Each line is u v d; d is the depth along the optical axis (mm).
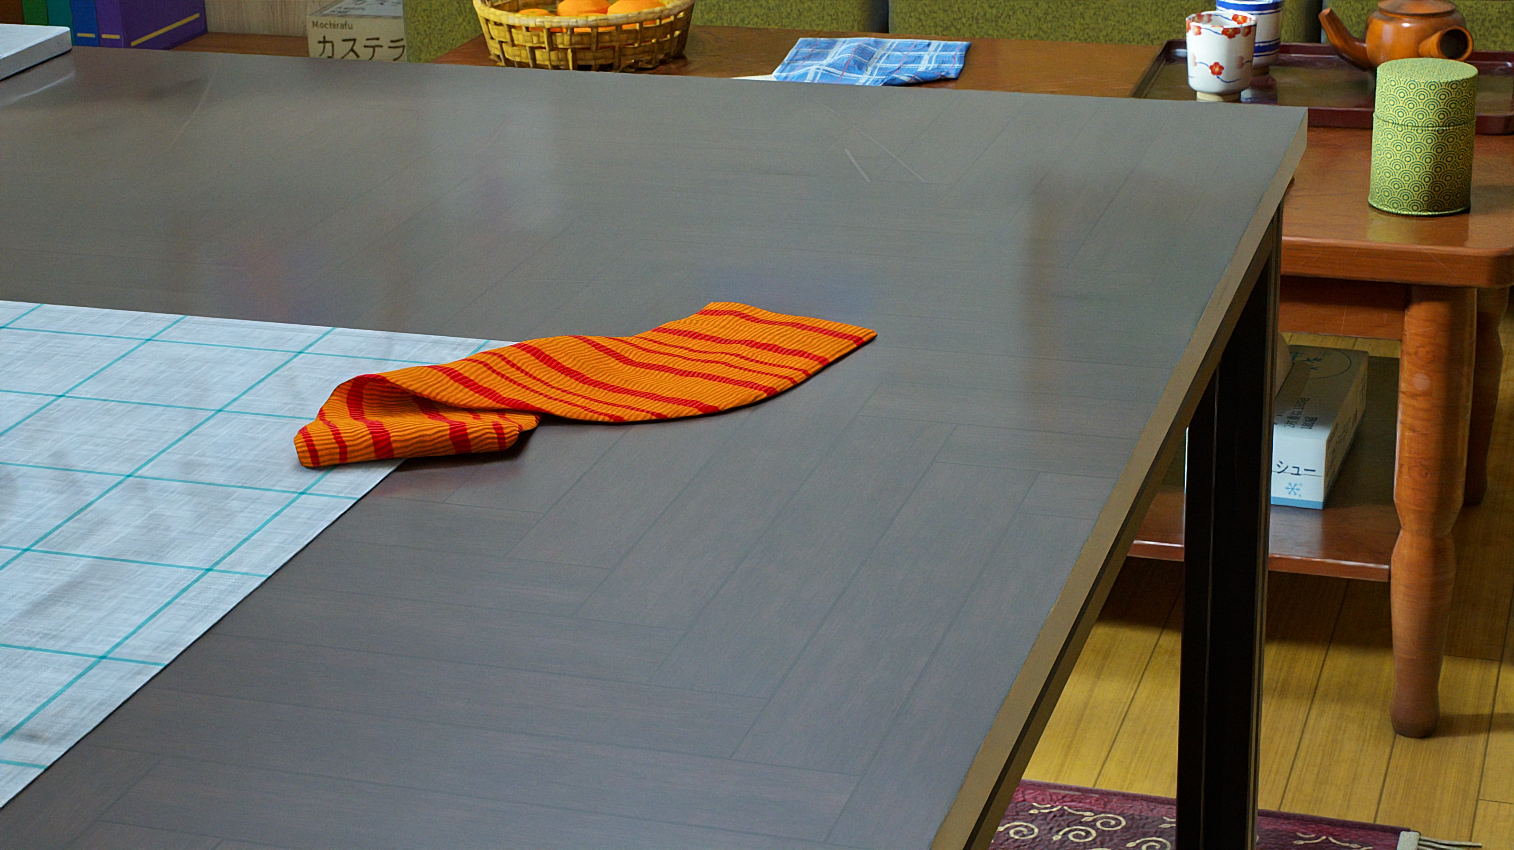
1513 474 2873
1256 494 1550
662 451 1058
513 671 881
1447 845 2162
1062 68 2717
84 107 1589
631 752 827
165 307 1240
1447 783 2256
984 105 1540
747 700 858
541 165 1447
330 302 1240
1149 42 3234
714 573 949
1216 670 1605
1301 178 2331
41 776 823
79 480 1043
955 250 1289
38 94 1622
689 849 772
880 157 1444
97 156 1487
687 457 1052
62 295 1260
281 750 834
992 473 1028
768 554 963
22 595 945
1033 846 2164
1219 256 1270
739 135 1493
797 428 1077
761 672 876
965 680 867
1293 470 2415
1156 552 2363
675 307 1221
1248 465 1545
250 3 4543
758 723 843
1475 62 2665
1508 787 2247
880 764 816
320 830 788
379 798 805
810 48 2809
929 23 3305
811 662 882
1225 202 1351
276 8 4531
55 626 920
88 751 837
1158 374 1124
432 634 909
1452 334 2192
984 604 920
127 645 905
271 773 821
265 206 1388
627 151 1469
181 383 1142
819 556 961
